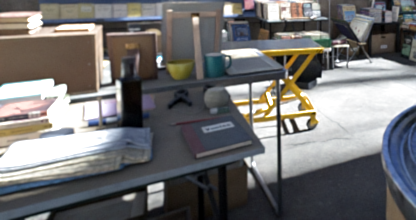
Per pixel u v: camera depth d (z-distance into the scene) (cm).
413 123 67.5
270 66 172.3
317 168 220.9
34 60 126.6
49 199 73.5
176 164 85.4
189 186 172.1
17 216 71.3
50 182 78.2
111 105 121.8
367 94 360.7
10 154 81.1
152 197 193.9
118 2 405.6
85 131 103.4
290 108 318.9
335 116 302.2
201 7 158.9
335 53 554.2
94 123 106.3
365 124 287.0
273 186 202.3
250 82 159.9
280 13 450.7
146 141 91.0
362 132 272.2
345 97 350.3
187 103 122.7
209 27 164.1
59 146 84.3
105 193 77.5
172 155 89.5
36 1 388.5
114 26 422.0
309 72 391.4
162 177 82.4
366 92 367.0
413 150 54.8
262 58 187.5
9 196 74.8
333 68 455.5
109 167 81.4
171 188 168.2
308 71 391.6
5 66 123.4
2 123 94.4
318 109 317.4
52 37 128.0
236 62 179.1
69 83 131.6
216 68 155.6
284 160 230.0
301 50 263.4
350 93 362.7
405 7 605.8
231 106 122.0
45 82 119.0
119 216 161.4
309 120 274.0
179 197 170.4
